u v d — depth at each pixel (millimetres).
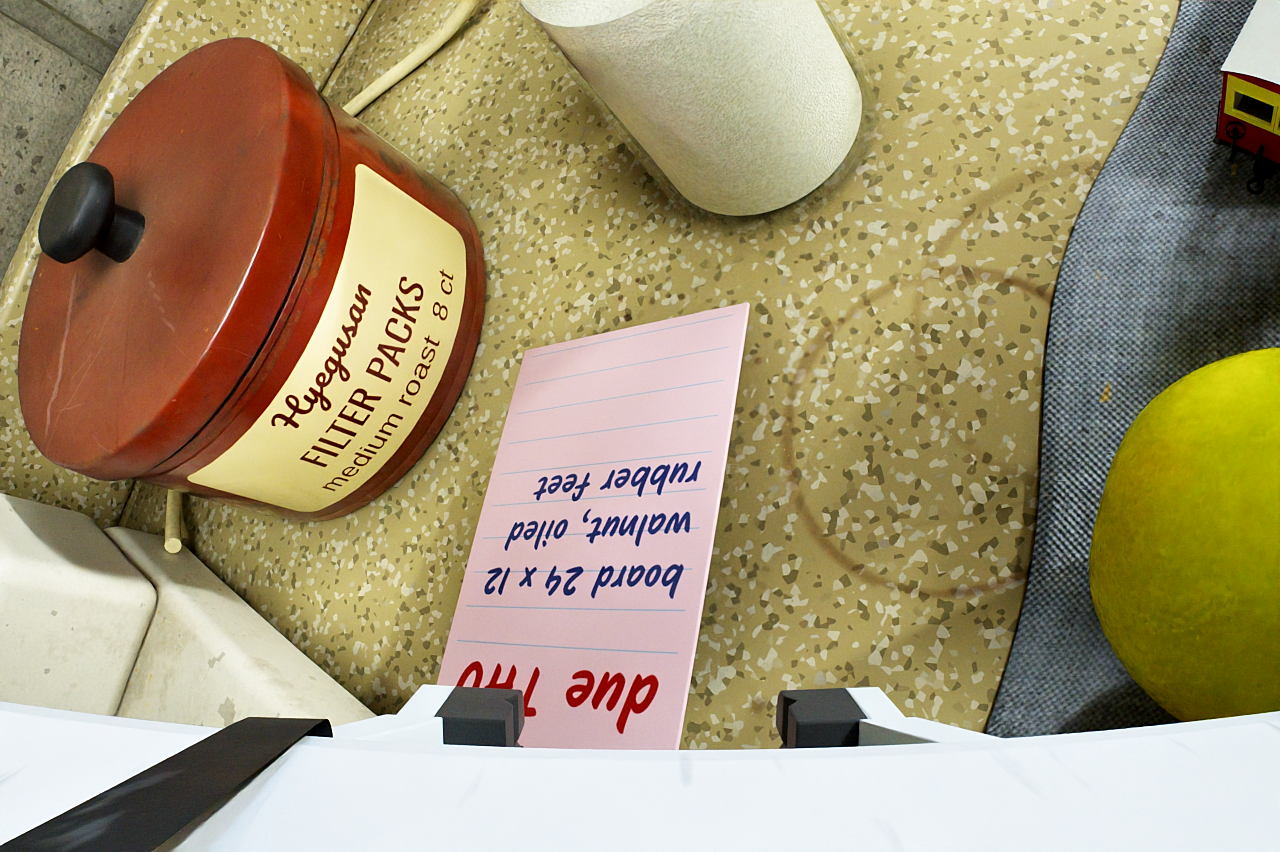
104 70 308
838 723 109
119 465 213
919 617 192
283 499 259
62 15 285
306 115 216
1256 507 108
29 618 221
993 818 59
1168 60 195
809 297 228
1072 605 176
